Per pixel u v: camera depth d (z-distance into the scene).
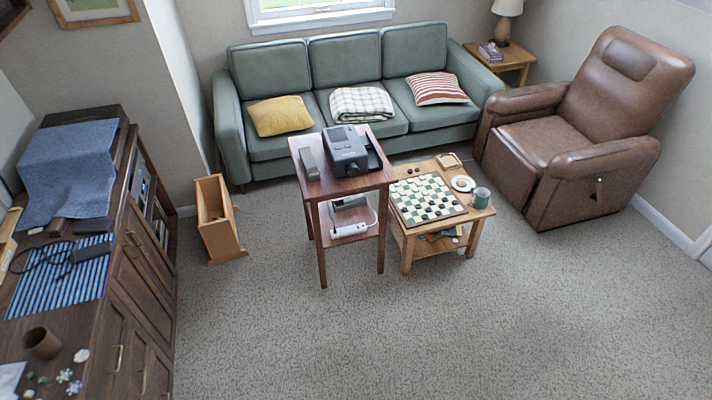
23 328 1.225
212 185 2.461
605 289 2.198
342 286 2.236
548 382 1.840
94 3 1.694
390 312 2.113
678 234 2.394
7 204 1.623
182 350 1.976
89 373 1.144
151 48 1.888
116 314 1.400
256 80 2.809
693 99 2.165
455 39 3.412
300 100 2.756
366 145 1.838
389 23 3.141
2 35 1.392
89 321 1.240
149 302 1.714
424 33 2.979
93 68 1.874
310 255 2.399
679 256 2.356
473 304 2.141
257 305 2.155
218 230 2.184
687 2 2.072
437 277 2.271
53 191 1.656
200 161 2.397
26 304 1.286
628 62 2.200
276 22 2.853
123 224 1.609
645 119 2.175
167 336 1.845
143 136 2.181
